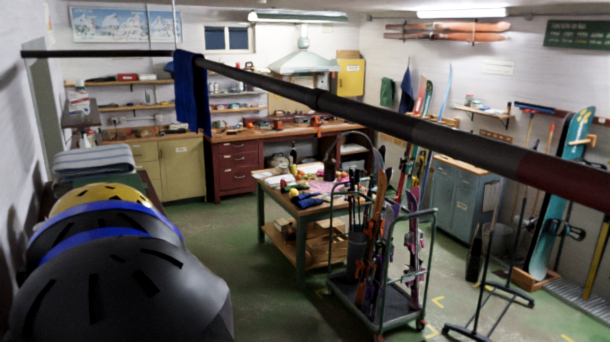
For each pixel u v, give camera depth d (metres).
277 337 3.086
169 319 0.504
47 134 2.382
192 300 0.533
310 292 3.619
